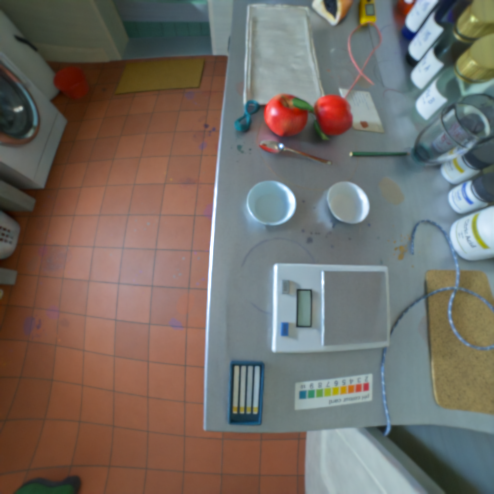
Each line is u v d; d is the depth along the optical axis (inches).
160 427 42.59
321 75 19.38
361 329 13.09
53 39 62.77
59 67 67.12
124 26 66.70
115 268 50.63
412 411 12.72
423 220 15.70
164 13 62.69
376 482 20.07
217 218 15.75
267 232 15.54
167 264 50.95
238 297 14.57
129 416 42.96
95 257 51.18
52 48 64.54
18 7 58.13
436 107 16.29
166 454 41.17
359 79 19.43
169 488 39.60
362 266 14.22
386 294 13.60
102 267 50.65
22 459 40.84
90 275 50.18
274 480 40.08
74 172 56.71
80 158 57.78
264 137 17.33
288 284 13.79
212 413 12.86
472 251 14.06
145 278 50.20
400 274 14.92
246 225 15.65
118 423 42.49
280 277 14.00
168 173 56.16
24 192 55.46
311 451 38.17
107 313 48.25
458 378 13.02
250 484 39.89
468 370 13.14
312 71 19.18
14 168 45.86
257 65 19.19
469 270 14.80
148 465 40.55
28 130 47.29
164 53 67.86
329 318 13.26
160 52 68.04
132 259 51.15
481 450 17.38
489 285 14.53
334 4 20.35
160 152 57.68
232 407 12.87
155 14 62.97
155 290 49.62
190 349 46.85
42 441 41.43
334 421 12.67
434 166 17.14
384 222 15.80
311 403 12.99
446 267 15.03
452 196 15.90
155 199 54.52
